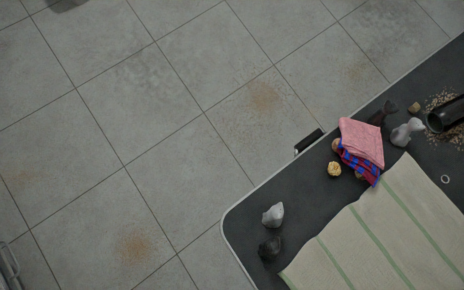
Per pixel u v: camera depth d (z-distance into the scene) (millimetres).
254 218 965
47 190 1556
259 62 1813
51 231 1510
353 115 1075
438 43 1919
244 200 977
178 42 1812
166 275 1491
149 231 1536
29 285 1448
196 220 1563
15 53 1729
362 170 973
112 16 1826
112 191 1574
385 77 1839
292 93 1776
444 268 960
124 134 1652
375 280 939
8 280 1293
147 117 1684
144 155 1630
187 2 1884
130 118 1677
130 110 1688
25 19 1784
